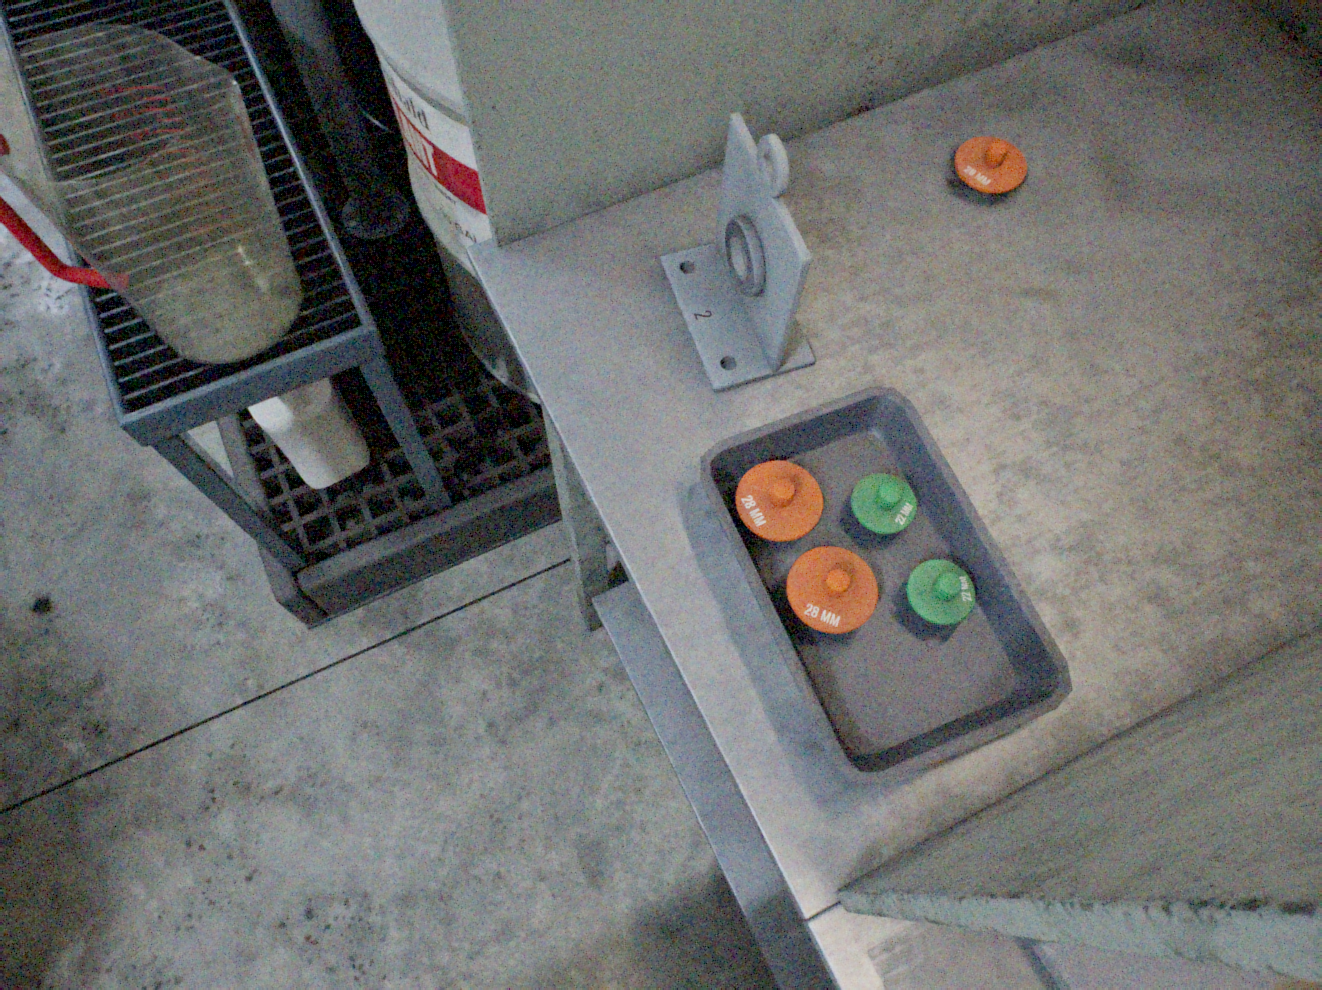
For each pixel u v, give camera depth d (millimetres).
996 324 583
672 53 528
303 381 934
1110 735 476
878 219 618
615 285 594
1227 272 601
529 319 583
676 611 503
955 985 428
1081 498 533
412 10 822
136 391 929
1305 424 554
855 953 433
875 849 452
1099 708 482
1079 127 654
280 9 1172
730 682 487
